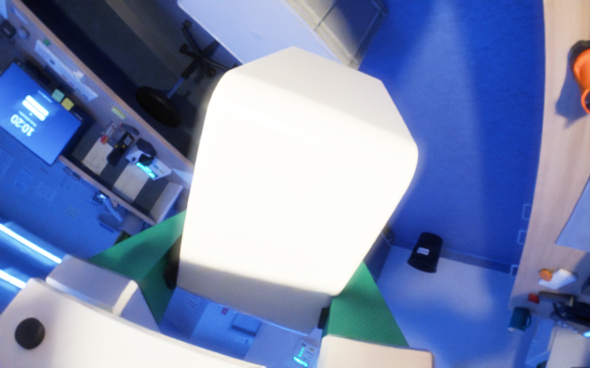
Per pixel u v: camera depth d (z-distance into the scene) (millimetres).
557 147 405
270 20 918
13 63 1204
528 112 1157
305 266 77
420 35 1150
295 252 75
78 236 5789
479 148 1522
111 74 1847
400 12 1103
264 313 88
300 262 76
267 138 62
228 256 79
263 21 934
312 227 71
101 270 72
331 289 79
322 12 923
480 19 947
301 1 869
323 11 926
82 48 1661
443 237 2659
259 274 81
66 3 1507
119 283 70
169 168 1889
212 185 70
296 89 67
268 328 3330
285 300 84
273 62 85
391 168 62
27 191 4890
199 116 2426
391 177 62
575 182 436
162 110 1634
